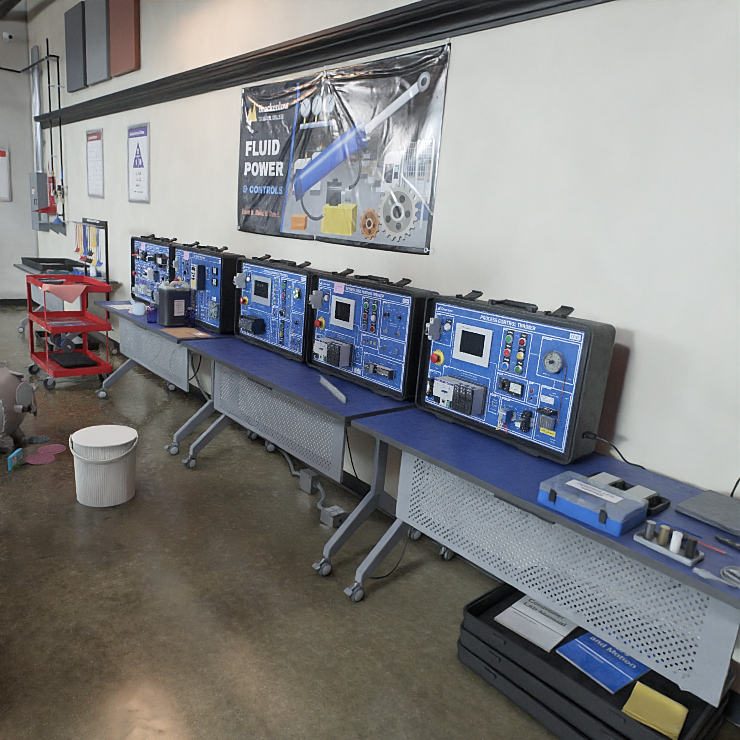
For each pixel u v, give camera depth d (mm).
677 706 1771
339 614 2344
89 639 2093
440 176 2708
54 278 5022
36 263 6115
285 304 3226
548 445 2072
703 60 1863
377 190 3007
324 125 3291
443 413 2421
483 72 2480
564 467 2022
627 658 1972
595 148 2151
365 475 3319
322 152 3327
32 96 7729
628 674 1898
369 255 3120
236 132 4005
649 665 1643
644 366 2093
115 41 5315
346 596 2461
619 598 1691
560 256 2296
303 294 3091
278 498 3267
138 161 5292
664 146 1974
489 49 2448
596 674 1886
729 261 1862
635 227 2070
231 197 4137
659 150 1987
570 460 1993
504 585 2243
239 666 2029
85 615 2212
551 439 2061
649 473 2038
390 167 2924
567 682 1785
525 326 2098
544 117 2291
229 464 3654
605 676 1880
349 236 3221
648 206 2031
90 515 2919
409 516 2521
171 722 1784
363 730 1815
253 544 2789
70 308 7345
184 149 4608
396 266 2977
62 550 2608
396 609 2405
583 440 2026
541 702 1964
